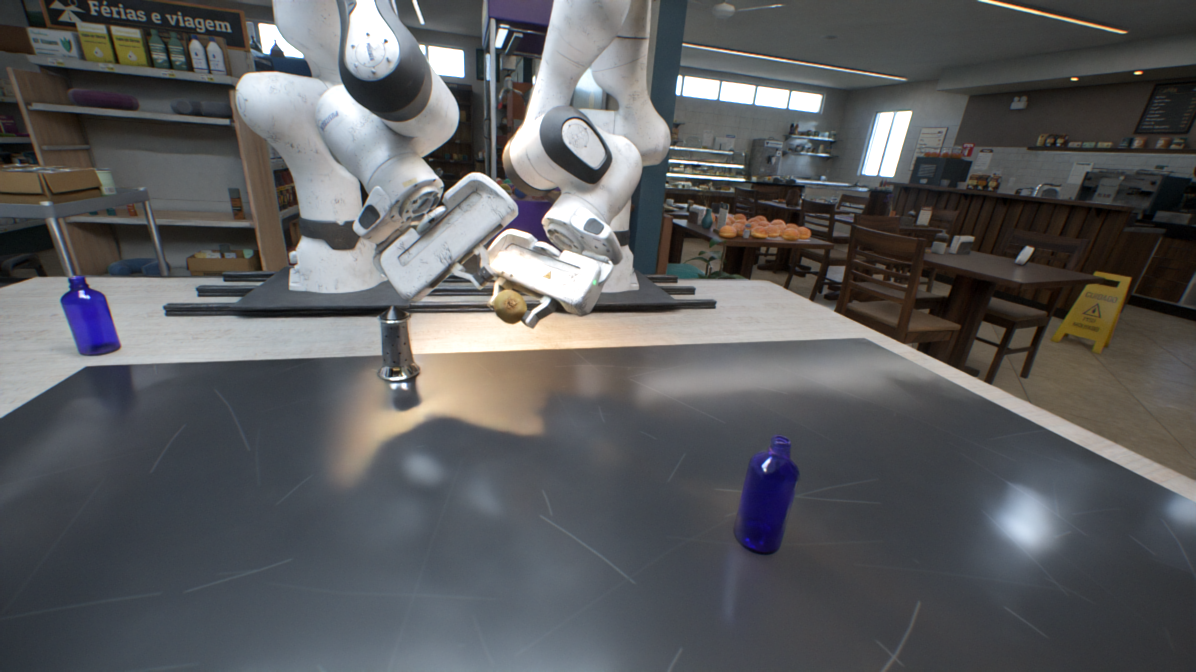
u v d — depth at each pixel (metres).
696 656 0.339
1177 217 5.026
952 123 7.814
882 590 0.406
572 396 0.679
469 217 0.636
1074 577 0.437
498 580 0.385
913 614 0.386
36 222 3.849
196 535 0.403
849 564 0.430
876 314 2.524
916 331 2.375
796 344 0.951
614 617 0.363
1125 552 0.473
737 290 1.316
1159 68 5.017
